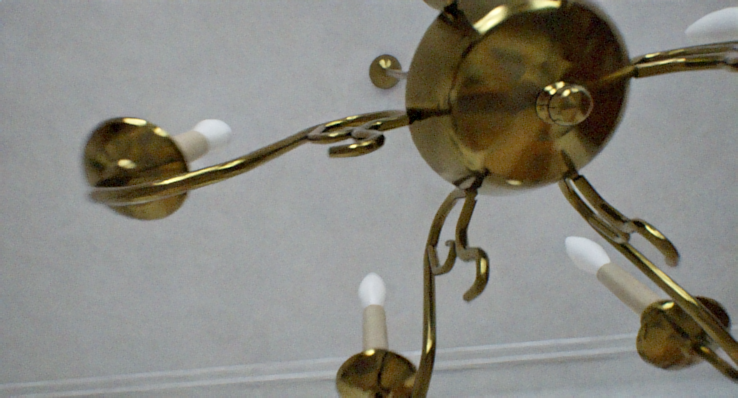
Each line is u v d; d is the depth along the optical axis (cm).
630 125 146.1
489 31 18.1
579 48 17.7
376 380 29.9
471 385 190.5
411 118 22.5
